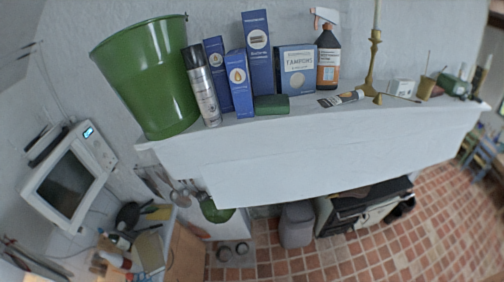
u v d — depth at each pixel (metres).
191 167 0.560
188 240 1.202
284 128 0.468
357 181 0.636
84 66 0.404
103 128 0.622
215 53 0.330
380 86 0.474
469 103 0.331
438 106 0.337
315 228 1.512
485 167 0.884
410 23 0.336
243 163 0.548
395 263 1.074
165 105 0.341
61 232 0.498
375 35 0.307
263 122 0.384
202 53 0.289
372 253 1.246
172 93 0.338
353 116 0.376
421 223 1.244
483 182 1.056
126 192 1.013
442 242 0.953
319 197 1.337
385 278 1.011
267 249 1.553
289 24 0.419
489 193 0.871
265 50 0.344
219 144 0.497
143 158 0.785
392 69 0.491
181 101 0.370
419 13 0.294
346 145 0.515
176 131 0.396
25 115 0.333
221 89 0.393
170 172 0.574
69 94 0.461
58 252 0.430
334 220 1.105
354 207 1.028
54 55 0.314
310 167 0.575
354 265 1.221
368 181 0.641
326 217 1.182
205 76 0.316
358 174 0.614
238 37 0.446
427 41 0.363
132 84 0.270
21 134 0.315
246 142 0.497
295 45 0.369
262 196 0.660
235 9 0.381
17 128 0.286
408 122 0.453
